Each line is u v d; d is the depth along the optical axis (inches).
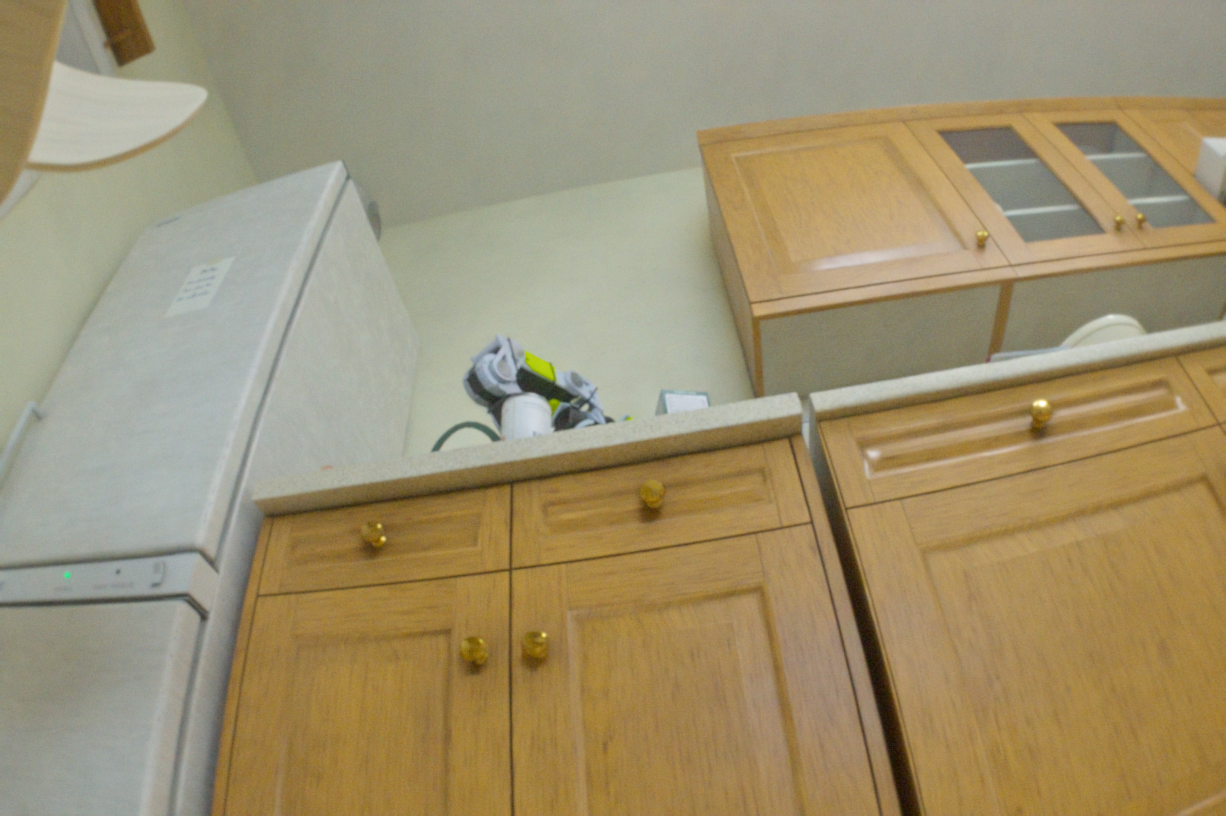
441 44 88.70
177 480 41.40
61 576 37.52
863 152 78.62
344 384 62.25
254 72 87.20
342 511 42.84
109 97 24.17
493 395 53.25
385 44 87.62
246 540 42.85
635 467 41.97
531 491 41.89
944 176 73.61
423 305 92.76
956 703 29.36
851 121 83.08
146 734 29.77
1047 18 88.83
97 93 24.12
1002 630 31.22
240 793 31.13
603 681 33.84
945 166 74.91
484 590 37.95
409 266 99.34
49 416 48.71
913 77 96.11
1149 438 36.41
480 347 85.52
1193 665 27.46
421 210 105.90
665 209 98.79
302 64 87.69
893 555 34.93
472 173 102.62
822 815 27.83
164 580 36.43
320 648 36.99
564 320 86.40
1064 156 74.20
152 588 36.14
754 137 83.64
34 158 19.66
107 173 64.08
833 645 33.12
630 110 98.06
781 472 40.22
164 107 24.03
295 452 51.57
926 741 28.50
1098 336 44.98
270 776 31.75
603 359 81.08
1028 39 91.39
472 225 103.65
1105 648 29.34
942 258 64.69
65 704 31.09
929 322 67.07
